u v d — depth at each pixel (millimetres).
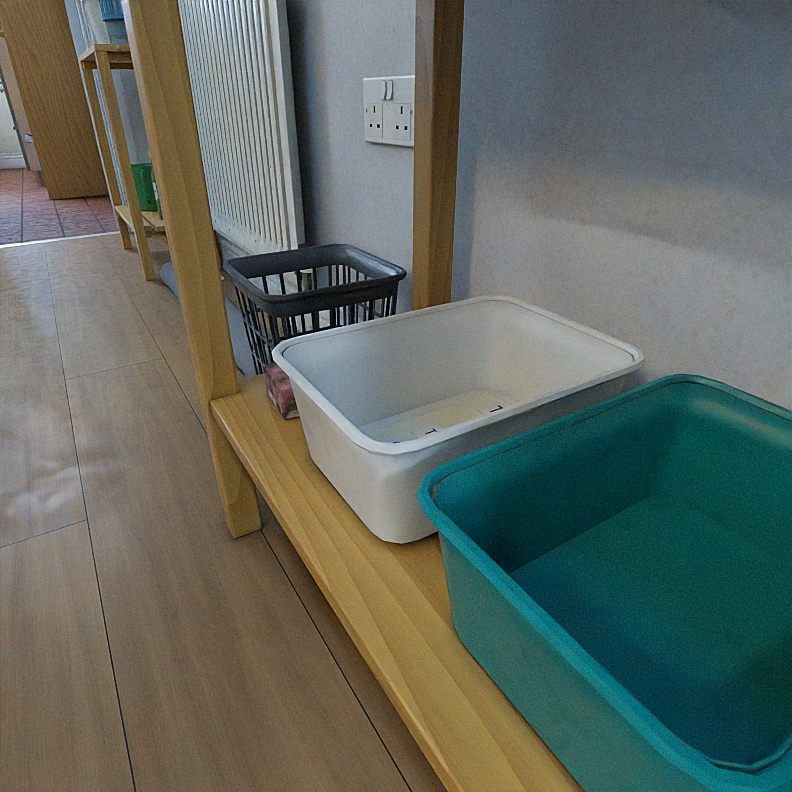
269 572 625
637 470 405
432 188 613
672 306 471
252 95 985
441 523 261
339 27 810
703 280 441
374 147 815
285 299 666
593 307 544
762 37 360
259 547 660
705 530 401
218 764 442
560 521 371
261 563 637
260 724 472
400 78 702
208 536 676
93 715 477
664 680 296
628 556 378
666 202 450
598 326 545
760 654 310
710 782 161
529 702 262
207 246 508
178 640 545
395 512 364
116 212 1897
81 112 2875
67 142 2897
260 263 838
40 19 2627
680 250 451
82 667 518
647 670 302
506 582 228
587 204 518
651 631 324
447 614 338
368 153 834
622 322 519
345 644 543
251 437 514
